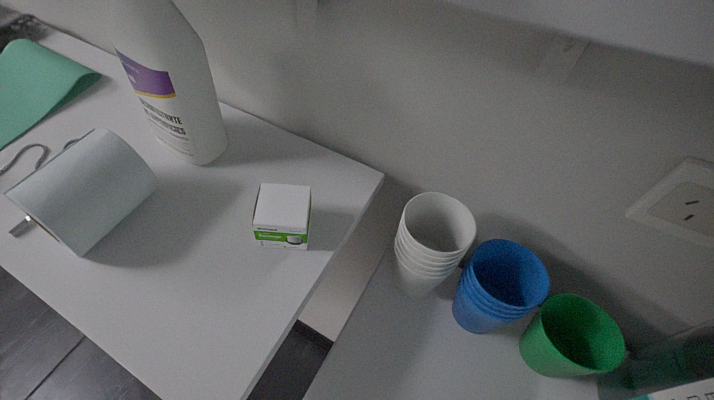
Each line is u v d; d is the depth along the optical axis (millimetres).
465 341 429
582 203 353
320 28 378
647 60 255
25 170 469
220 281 375
